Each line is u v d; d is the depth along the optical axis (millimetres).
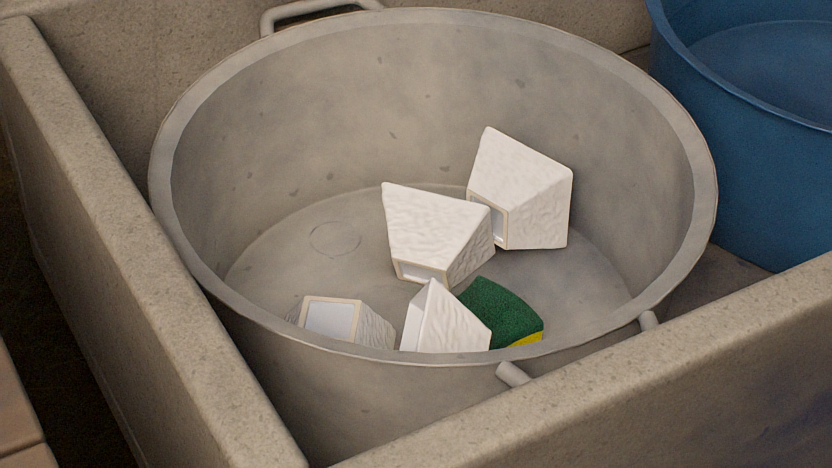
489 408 628
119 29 948
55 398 1233
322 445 820
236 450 605
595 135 992
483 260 1015
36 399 1221
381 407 767
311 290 993
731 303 689
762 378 709
